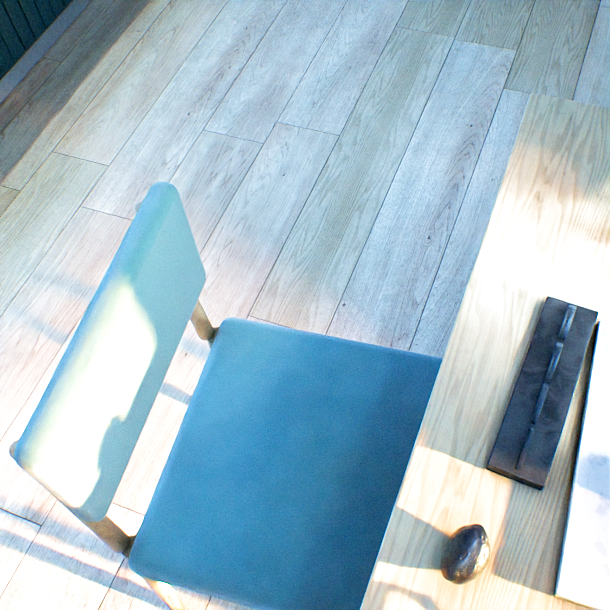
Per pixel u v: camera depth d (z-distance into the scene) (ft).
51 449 2.398
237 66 7.545
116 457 2.895
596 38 7.362
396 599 2.236
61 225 6.495
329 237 6.187
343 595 3.117
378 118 6.953
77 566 4.799
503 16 7.673
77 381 2.506
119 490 5.071
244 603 3.189
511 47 7.385
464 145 6.669
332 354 3.782
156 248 2.892
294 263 6.061
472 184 6.397
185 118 7.160
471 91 7.065
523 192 3.107
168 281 3.072
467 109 6.929
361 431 3.530
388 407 3.590
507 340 2.711
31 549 4.885
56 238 6.417
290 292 5.900
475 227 6.128
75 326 5.873
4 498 5.102
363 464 3.437
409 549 2.316
